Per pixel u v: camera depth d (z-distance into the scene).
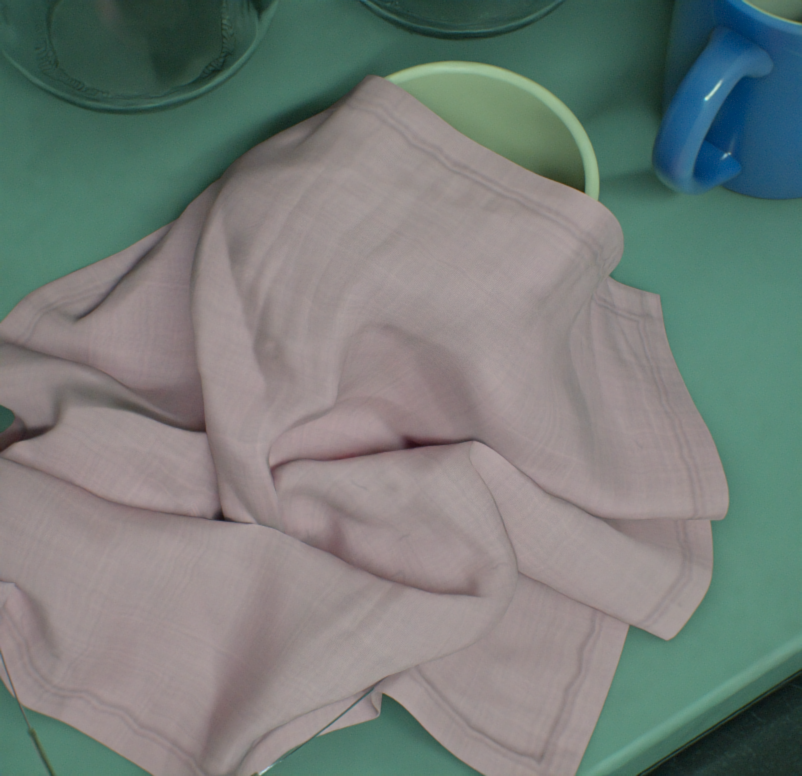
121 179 0.691
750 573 0.626
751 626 0.618
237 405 0.585
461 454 0.585
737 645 0.616
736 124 0.654
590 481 0.610
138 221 0.684
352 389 0.608
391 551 0.596
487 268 0.561
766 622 0.619
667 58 0.678
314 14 0.724
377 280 0.562
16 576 0.582
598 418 0.623
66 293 0.667
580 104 0.706
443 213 0.567
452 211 0.568
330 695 0.572
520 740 0.597
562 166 0.604
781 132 0.649
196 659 0.601
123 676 0.601
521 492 0.593
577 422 0.606
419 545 0.593
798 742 0.658
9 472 0.589
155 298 0.645
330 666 0.571
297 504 0.602
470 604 0.576
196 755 0.592
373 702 0.588
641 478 0.622
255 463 0.583
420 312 0.565
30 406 0.618
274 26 0.721
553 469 0.600
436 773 0.597
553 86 0.710
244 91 0.708
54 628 0.583
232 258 0.587
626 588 0.607
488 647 0.604
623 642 0.615
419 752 0.600
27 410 0.622
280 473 0.595
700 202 0.688
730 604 0.622
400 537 0.595
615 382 0.637
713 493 0.625
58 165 0.694
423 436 0.612
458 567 0.590
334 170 0.576
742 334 0.665
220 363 0.590
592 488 0.611
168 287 0.645
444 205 0.569
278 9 0.725
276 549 0.594
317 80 0.710
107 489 0.602
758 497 0.638
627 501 0.617
